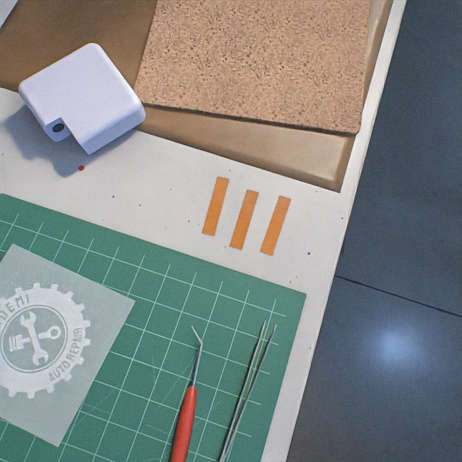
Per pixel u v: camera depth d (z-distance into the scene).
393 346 1.234
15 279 0.364
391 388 1.197
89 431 0.329
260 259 0.380
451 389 1.202
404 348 1.233
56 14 0.459
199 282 0.369
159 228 0.387
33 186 0.395
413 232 1.348
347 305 1.267
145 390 0.340
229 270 0.373
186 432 0.321
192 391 0.331
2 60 0.438
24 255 0.371
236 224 0.389
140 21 0.460
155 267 0.372
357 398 1.186
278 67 0.442
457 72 1.550
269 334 0.357
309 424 1.160
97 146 0.399
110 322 0.355
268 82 0.435
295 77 0.438
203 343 0.353
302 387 0.348
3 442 0.325
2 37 0.447
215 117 0.425
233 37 0.452
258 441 0.331
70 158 0.406
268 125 0.424
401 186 1.397
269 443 0.334
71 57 0.399
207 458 0.326
